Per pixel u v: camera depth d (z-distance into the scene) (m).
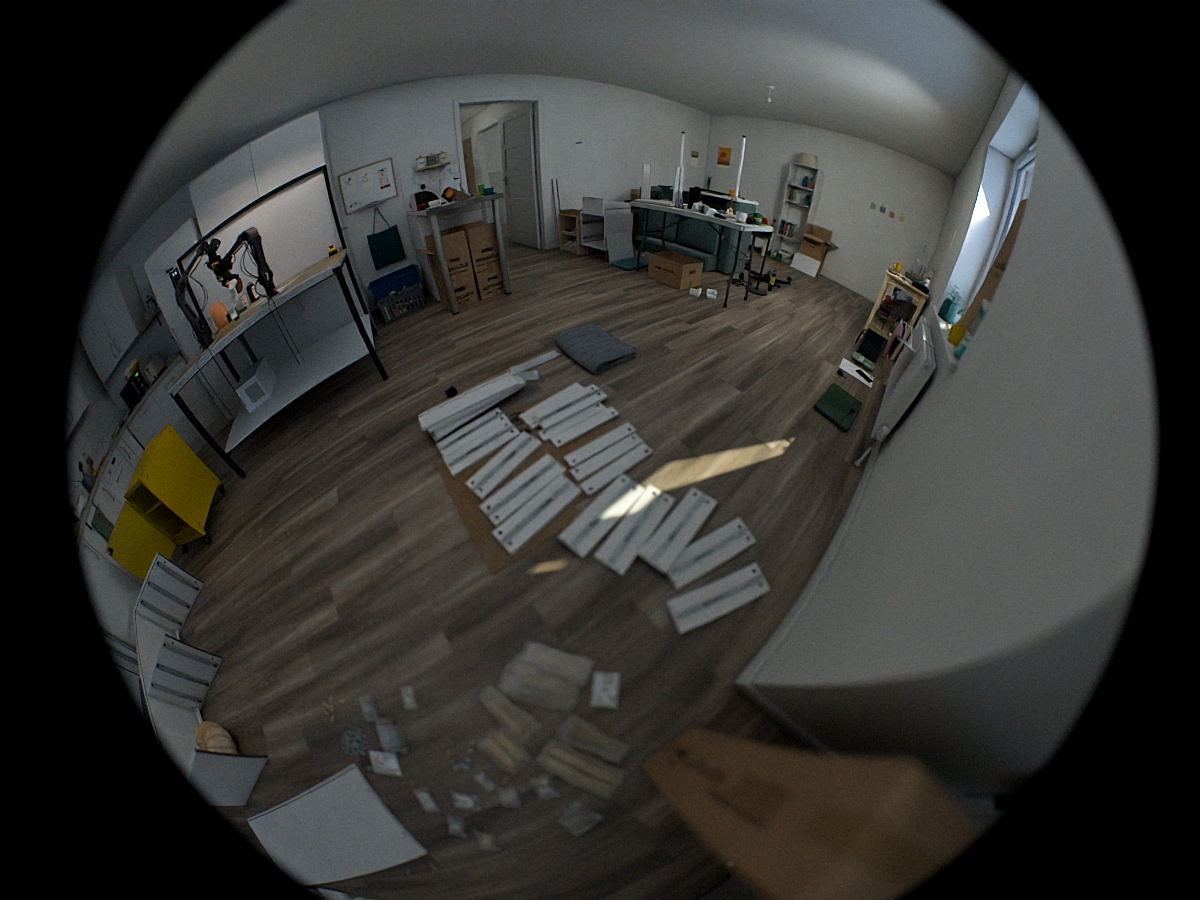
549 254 3.309
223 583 0.589
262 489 1.016
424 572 0.902
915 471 0.631
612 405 1.481
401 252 2.301
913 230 2.132
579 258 3.152
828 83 0.939
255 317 0.762
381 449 1.263
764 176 3.365
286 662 0.515
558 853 0.290
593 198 2.572
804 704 0.442
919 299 1.569
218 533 0.750
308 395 1.569
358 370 1.734
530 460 1.246
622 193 3.530
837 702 0.339
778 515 1.088
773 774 0.224
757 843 0.102
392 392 1.553
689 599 0.876
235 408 1.334
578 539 1.011
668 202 2.192
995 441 0.276
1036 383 0.169
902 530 0.516
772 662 0.633
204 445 1.155
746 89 1.723
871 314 2.025
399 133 1.435
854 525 0.899
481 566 0.942
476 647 0.755
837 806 0.093
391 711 0.547
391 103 1.134
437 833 0.263
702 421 1.423
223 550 0.702
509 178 3.097
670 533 1.024
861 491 1.045
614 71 1.725
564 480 1.169
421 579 0.883
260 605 0.621
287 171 0.758
